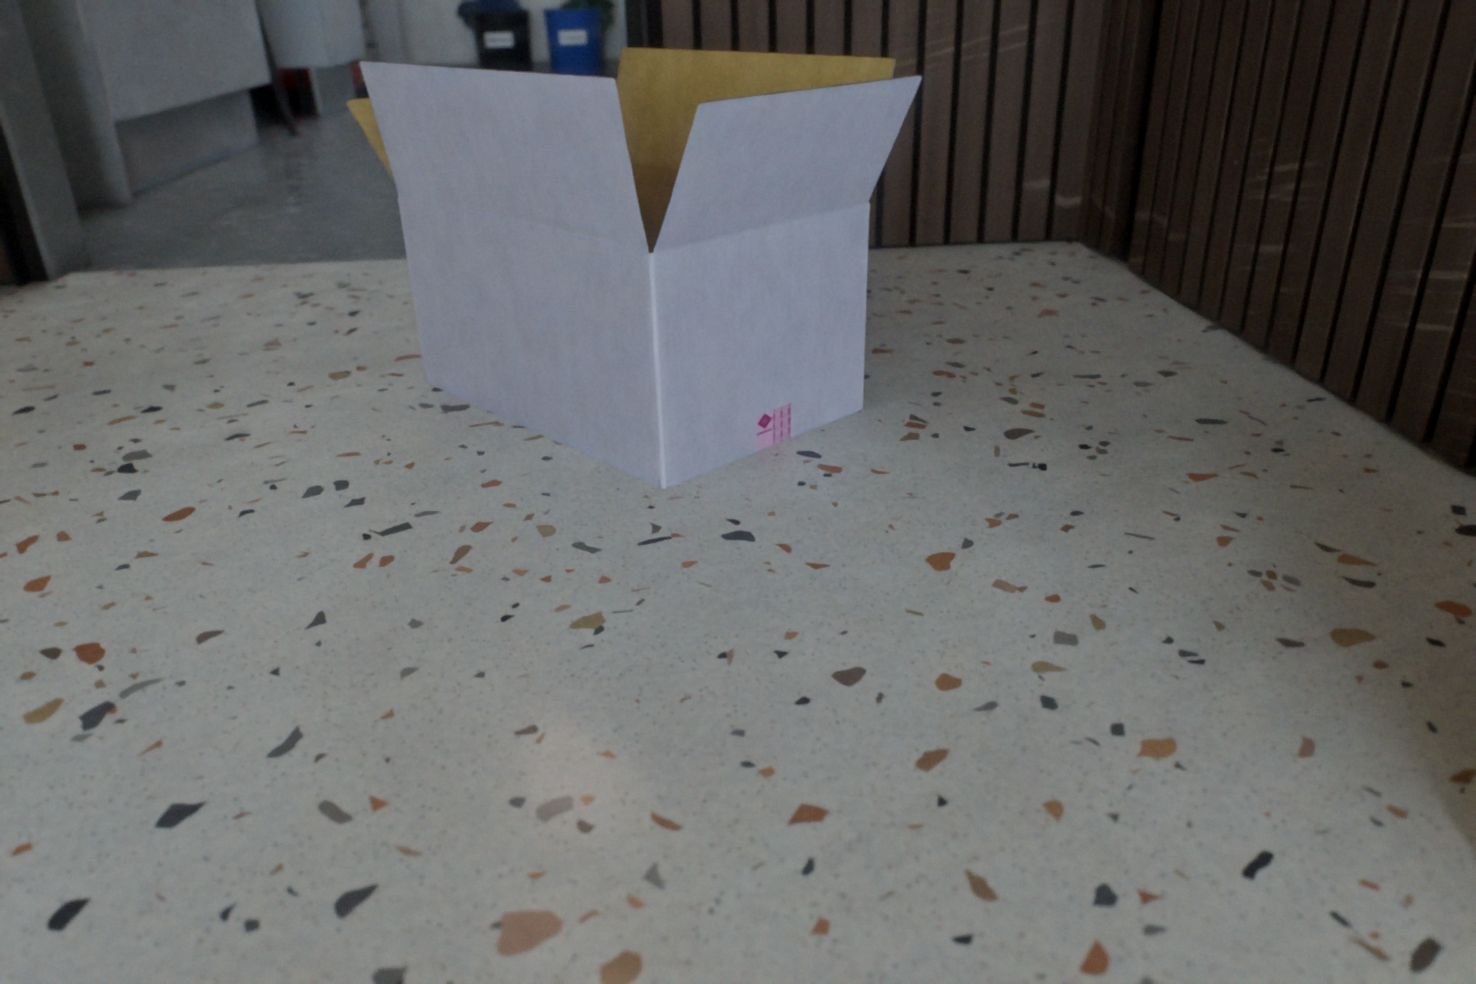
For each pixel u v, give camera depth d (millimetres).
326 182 2278
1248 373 1066
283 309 1372
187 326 1312
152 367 1170
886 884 478
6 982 442
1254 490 828
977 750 559
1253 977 429
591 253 824
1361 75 931
